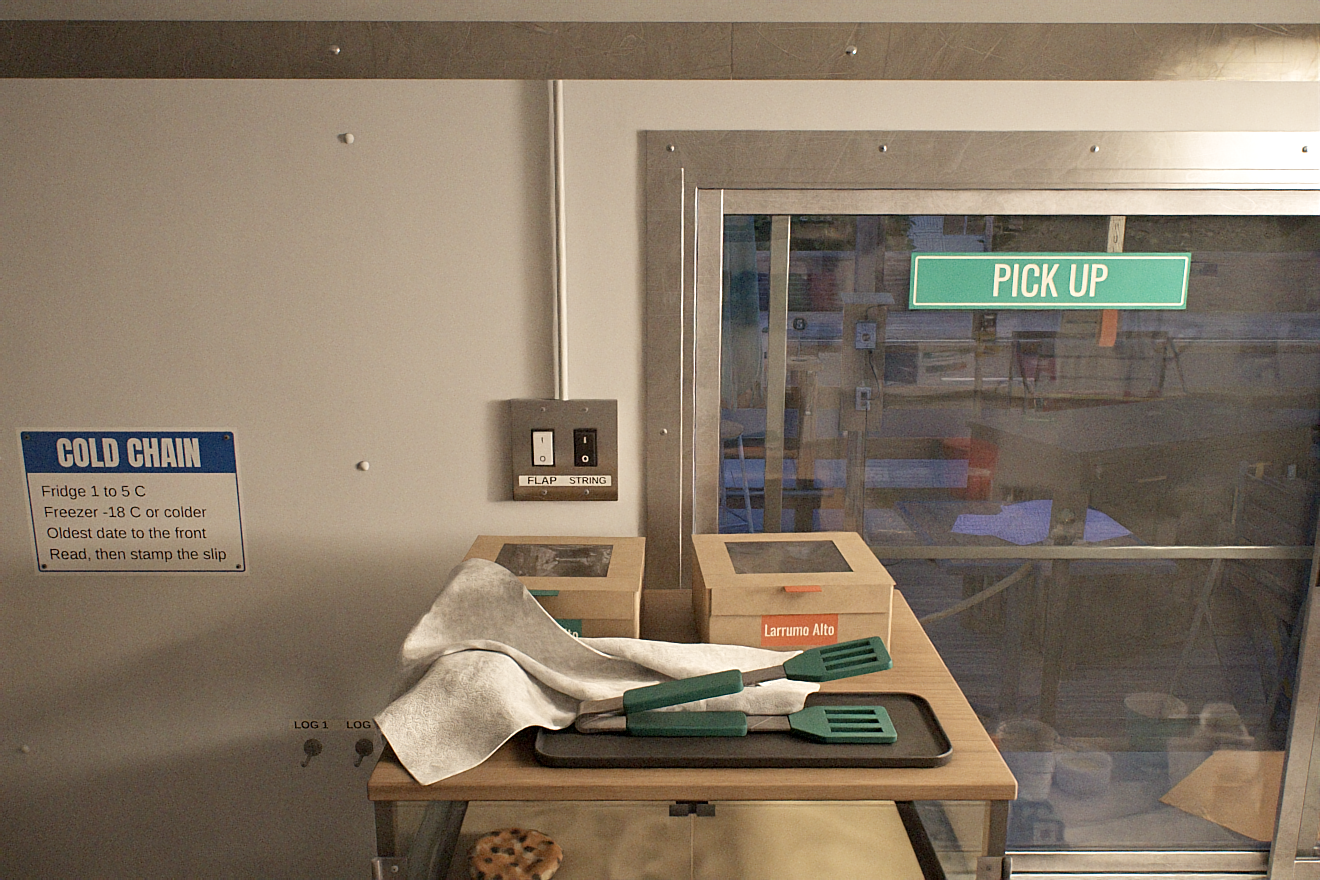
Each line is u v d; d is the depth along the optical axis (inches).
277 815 50.69
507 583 37.84
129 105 43.49
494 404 46.32
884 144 43.81
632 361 45.93
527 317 45.48
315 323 45.50
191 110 43.54
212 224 44.56
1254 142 43.86
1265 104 43.68
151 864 51.24
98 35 42.80
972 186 44.26
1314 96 43.62
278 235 44.67
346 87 43.37
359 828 50.87
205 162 44.00
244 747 49.90
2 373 45.92
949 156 43.93
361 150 43.93
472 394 46.22
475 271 45.04
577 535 47.66
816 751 32.72
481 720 32.96
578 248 44.85
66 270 44.96
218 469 46.80
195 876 51.40
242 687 49.22
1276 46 43.10
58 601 48.24
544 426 46.18
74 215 44.45
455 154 43.98
